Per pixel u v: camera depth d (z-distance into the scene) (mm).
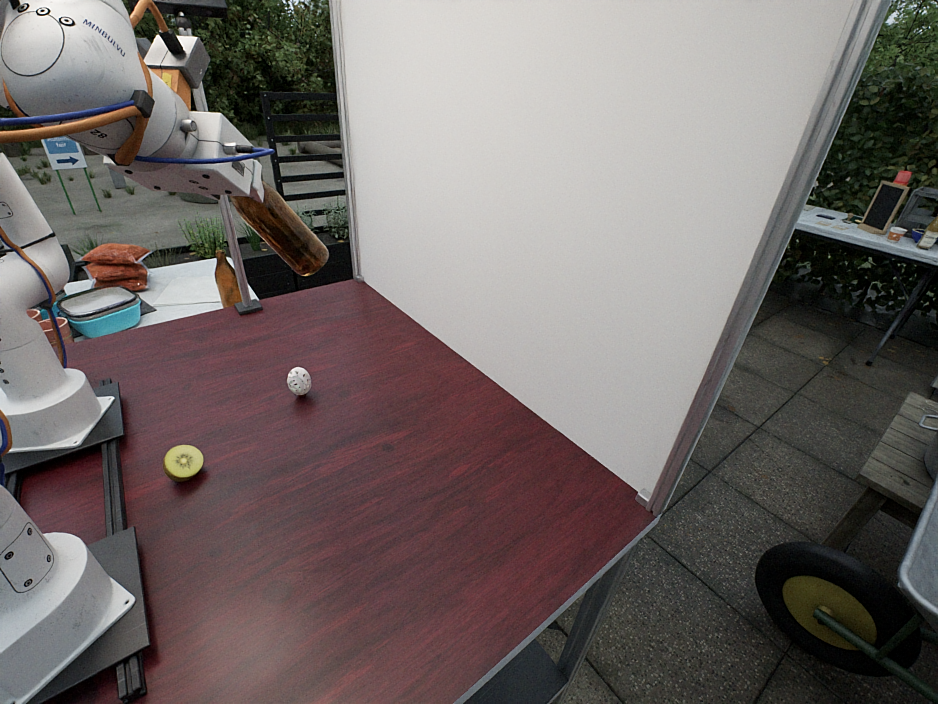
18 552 378
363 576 545
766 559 1225
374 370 935
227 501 629
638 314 589
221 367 916
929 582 825
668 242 525
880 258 2992
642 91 495
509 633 495
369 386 886
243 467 686
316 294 1246
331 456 717
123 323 1142
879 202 2526
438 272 974
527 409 847
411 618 504
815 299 3466
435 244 950
